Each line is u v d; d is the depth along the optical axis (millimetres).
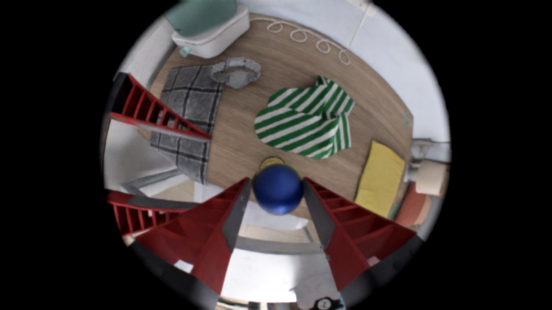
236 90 213
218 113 212
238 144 217
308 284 207
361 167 240
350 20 141
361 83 235
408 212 461
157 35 137
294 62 220
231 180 218
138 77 170
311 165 229
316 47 221
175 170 532
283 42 217
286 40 217
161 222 57
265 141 218
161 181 396
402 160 250
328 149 211
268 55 215
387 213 253
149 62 180
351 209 56
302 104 221
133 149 252
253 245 235
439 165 203
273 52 216
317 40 223
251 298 216
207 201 64
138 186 254
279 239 1003
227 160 216
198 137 89
